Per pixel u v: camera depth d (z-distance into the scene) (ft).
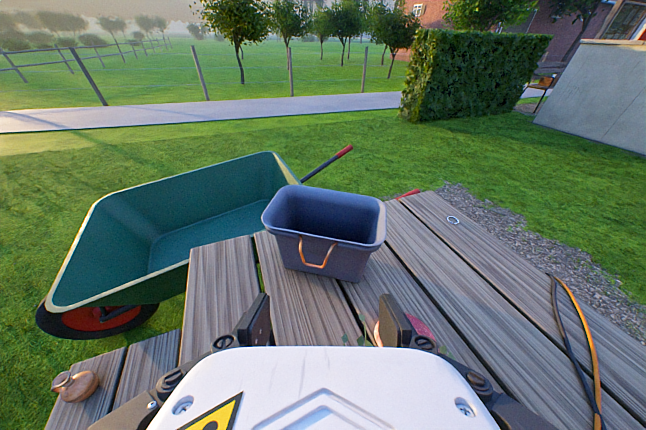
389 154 8.822
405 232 1.792
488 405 0.277
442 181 7.260
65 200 5.929
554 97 11.702
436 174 7.624
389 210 2.014
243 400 0.205
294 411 0.194
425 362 0.251
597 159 8.986
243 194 3.899
